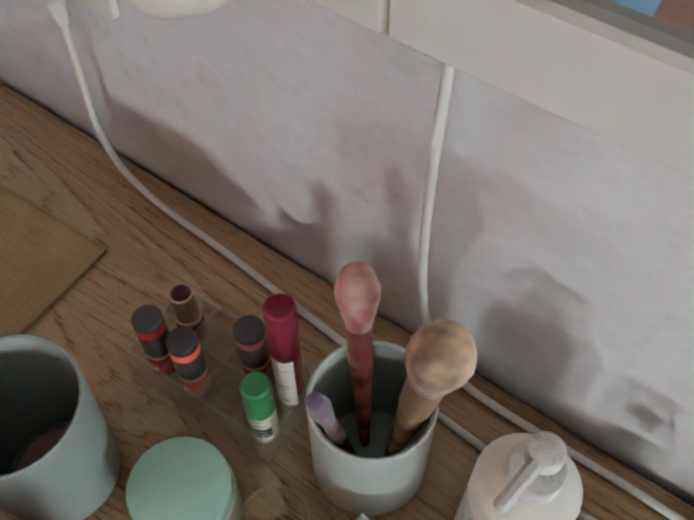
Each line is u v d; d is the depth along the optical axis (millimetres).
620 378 437
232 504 443
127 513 473
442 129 362
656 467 480
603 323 412
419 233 461
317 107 435
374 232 491
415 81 371
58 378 459
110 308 558
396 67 373
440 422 506
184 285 504
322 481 459
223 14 429
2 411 464
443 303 500
